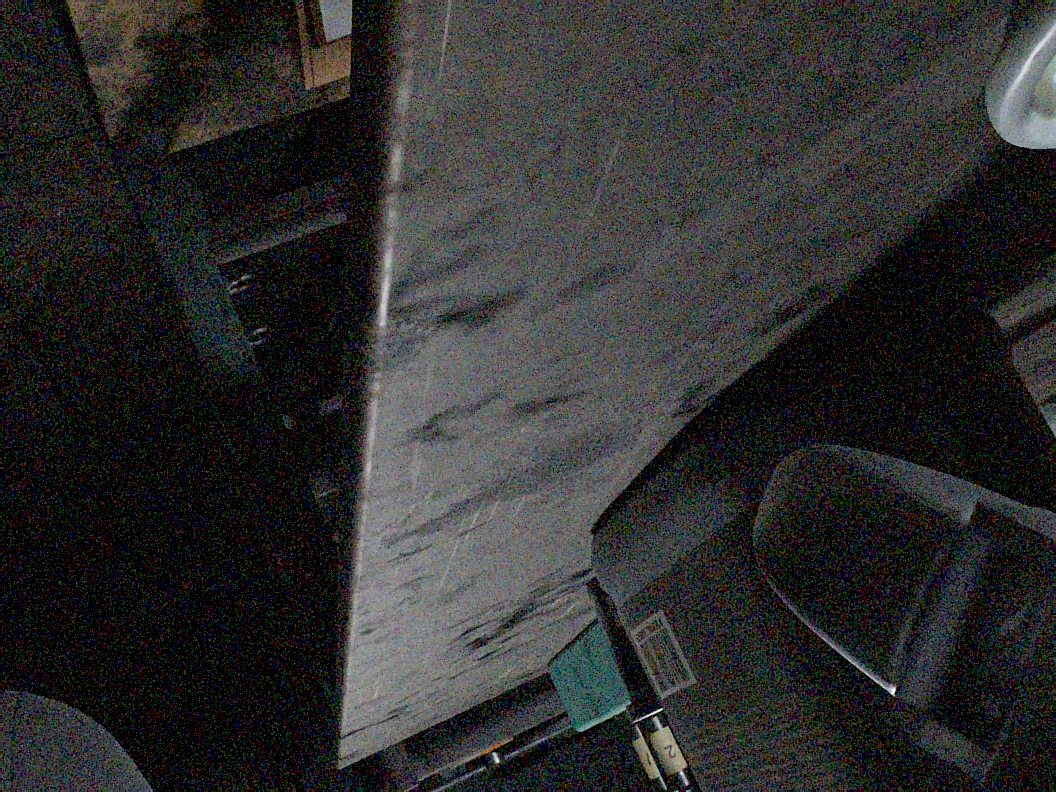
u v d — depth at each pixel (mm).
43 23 1412
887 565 139
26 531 2897
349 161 160
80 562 3295
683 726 454
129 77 1159
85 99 1567
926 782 331
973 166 256
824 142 204
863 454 154
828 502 148
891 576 138
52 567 3228
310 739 7838
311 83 1205
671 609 425
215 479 3164
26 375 2181
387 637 502
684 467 379
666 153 179
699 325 274
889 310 352
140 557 3498
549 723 1964
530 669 1060
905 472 147
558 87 147
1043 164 280
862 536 143
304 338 2128
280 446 1169
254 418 1174
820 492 150
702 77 162
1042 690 116
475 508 347
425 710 954
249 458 1161
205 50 1173
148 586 3817
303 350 2176
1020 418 361
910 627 136
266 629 5292
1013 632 137
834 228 252
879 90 194
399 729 1018
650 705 609
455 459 287
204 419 2750
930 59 191
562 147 162
